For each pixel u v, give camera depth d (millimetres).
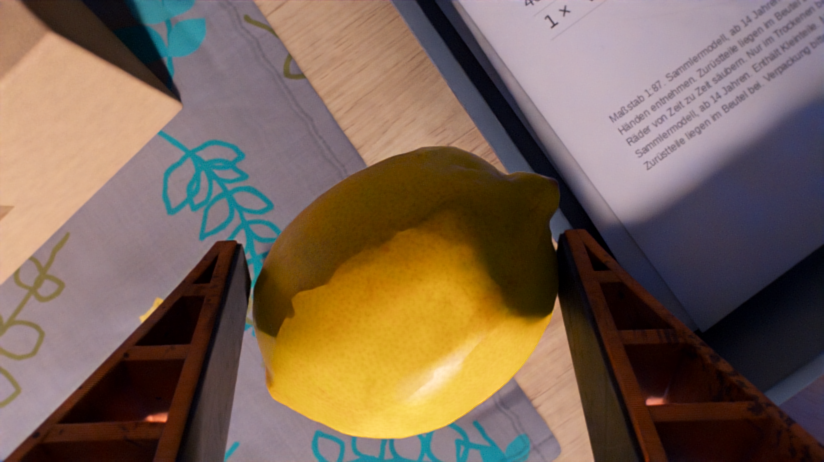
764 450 102
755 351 260
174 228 287
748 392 102
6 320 287
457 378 122
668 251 283
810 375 237
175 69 287
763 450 102
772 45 283
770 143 283
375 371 120
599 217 284
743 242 283
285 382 130
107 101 228
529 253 123
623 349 110
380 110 290
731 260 283
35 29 177
